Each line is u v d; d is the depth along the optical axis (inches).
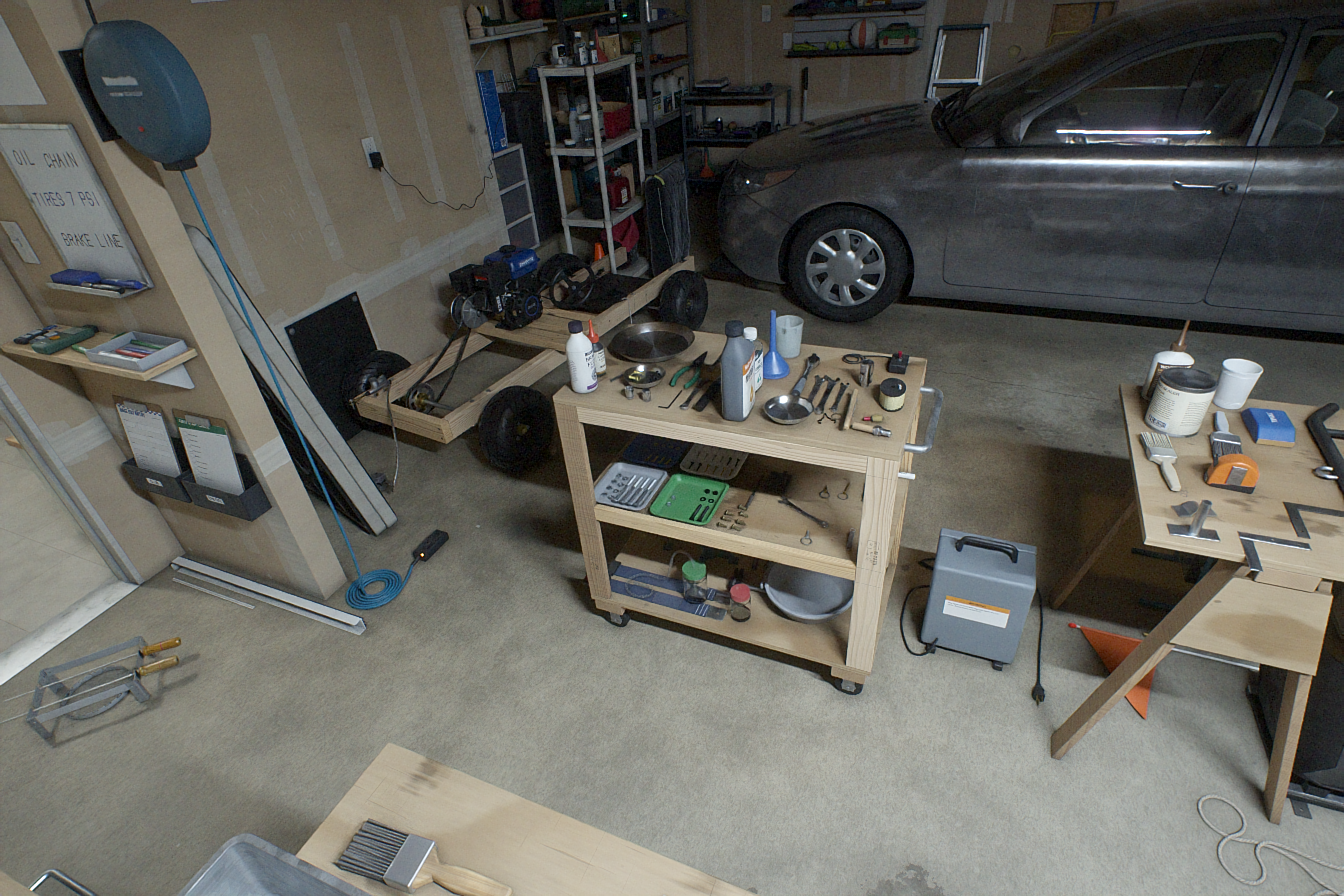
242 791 72.20
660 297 155.02
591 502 74.11
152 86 55.84
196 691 83.17
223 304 77.86
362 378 121.97
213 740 77.45
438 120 135.94
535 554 98.99
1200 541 51.47
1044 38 199.86
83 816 71.12
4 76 61.81
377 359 123.86
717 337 76.13
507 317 127.76
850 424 60.26
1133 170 117.76
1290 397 118.63
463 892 28.92
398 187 129.71
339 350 123.16
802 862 62.85
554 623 88.15
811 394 64.47
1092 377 128.35
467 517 106.92
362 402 116.09
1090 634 80.76
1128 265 125.42
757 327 155.60
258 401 80.26
